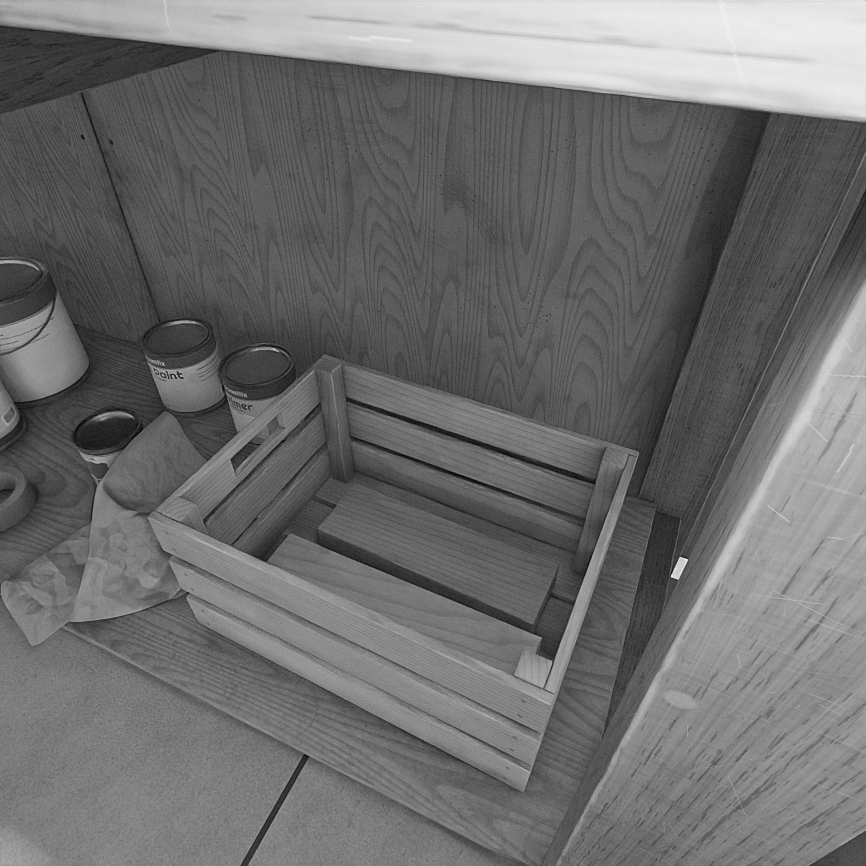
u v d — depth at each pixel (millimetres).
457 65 69
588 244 735
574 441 668
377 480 883
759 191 578
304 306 997
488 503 798
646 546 814
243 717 645
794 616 167
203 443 956
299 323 1026
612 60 62
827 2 53
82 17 85
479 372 929
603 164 672
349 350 1016
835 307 126
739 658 187
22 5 88
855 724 183
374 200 820
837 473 135
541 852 556
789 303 629
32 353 971
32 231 1176
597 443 656
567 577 761
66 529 829
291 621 575
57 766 792
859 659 166
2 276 973
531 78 67
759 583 165
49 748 809
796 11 54
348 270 912
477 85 676
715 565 170
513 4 63
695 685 205
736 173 624
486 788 595
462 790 594
